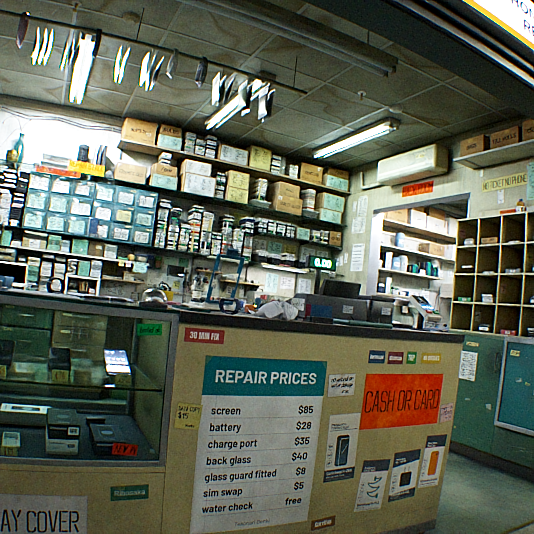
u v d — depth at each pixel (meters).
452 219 5.963
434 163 3.813
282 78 3.260
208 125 4.200
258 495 1.381
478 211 3.550
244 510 1.359
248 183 4.650
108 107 4.088
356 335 1.542
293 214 4.838
